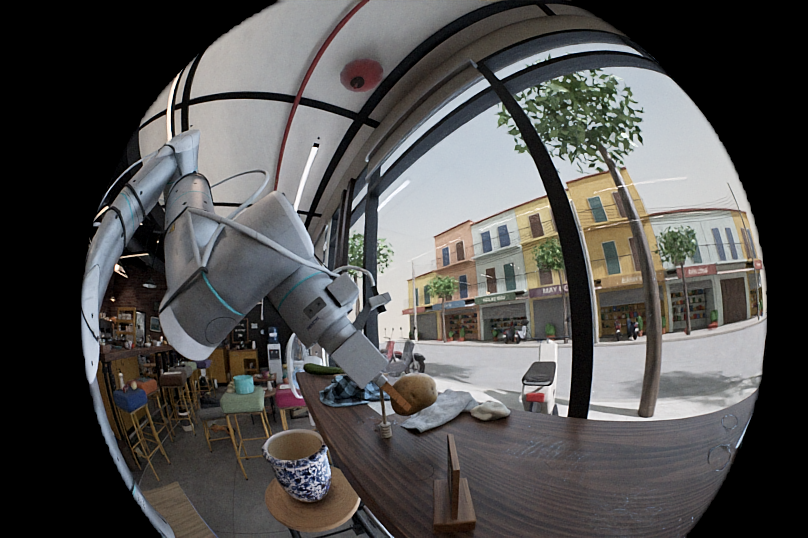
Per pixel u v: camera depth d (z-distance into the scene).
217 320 0.131
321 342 0.259
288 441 0.441
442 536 0.108
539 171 0.376
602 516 0.065
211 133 0.492
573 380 0.340
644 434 0.142
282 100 0.635
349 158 1.573
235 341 3.375
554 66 0.201
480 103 0.501
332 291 0.250
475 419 0.373
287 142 1.116
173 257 0.092
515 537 0.090
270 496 0.301
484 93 0.447
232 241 0.124
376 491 0.176
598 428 0.223
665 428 0.116
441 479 0.200
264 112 0.668
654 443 0.109
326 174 1.708
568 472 0.157
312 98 0.750
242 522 0.373
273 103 0.628
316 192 1.979
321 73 0.540
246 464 0.986
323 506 0.336
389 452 0.268
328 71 0.543
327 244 1.937
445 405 0.422
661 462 0.069
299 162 1.434
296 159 1.378
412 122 0.754
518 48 0.246
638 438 0.143
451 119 0.608
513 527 0.103
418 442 0.300
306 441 0.472
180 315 0.093
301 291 0.231
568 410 0.339
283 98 0.620
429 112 0.642
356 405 0.472
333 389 0.486
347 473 0.221
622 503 0.063
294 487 0.305
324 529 0.257
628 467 0.106
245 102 0.452
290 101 0.681
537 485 0.155
